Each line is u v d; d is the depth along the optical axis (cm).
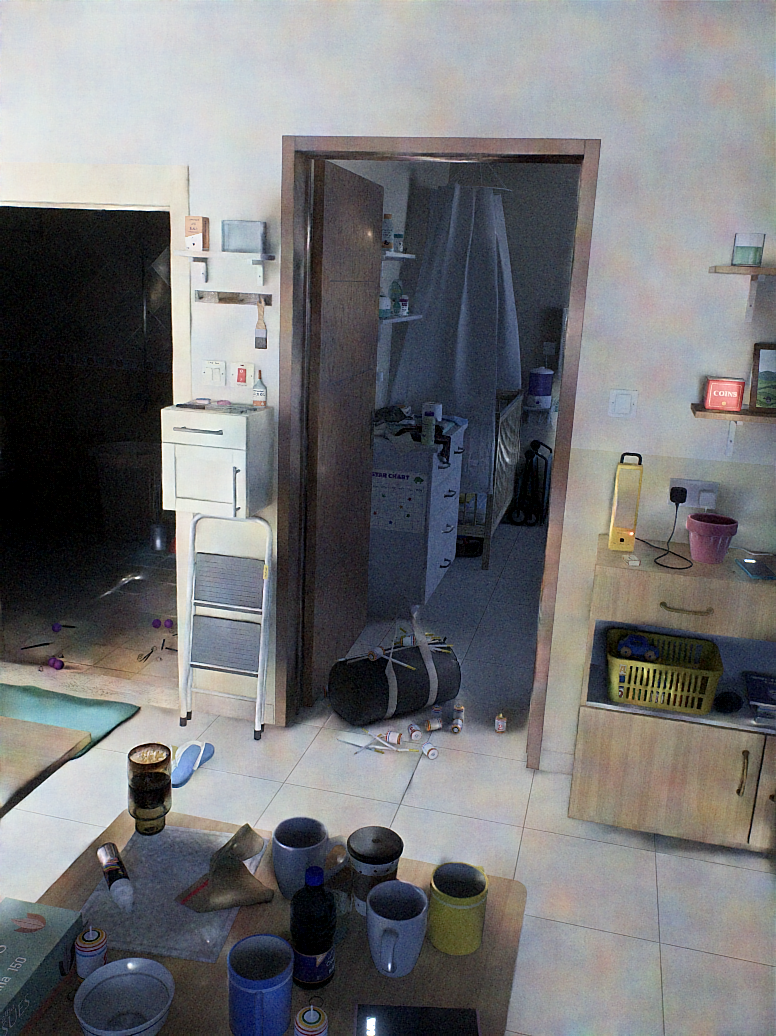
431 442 424.6
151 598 457.6
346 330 345.1
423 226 563.2
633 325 271.3
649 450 279.0
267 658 325.4
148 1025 104.8
